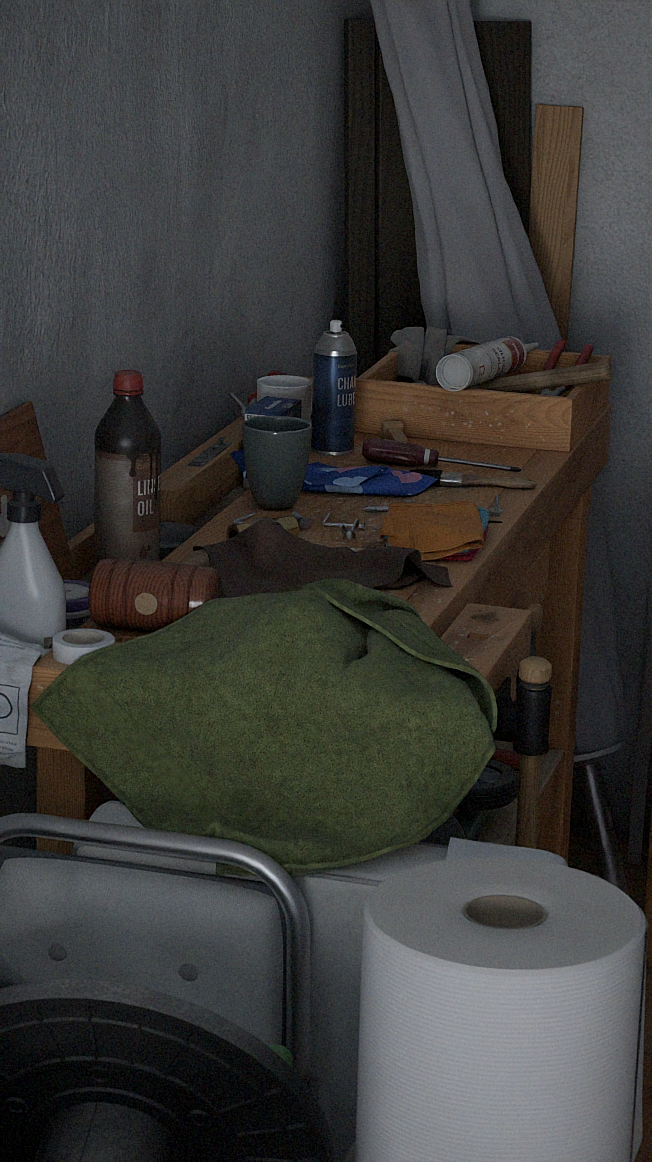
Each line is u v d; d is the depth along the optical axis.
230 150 3.628
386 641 2.631
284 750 2.582
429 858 2.532
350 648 2.634
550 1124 2.117
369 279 4.159
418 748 2.555
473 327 4.052
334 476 3.324
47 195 2.998
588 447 3.664
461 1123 2.117
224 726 2.599
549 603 3.733
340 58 4.107
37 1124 2.306
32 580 2.713
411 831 2.527
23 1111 2.300
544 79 4.239
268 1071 2.218
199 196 3.520
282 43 3.804
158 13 3.292
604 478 4.391
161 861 2.556
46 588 2.715
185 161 3.446
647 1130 3.561
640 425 4.351
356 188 4.127
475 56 4.097
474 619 2.844
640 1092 2.249
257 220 3.774
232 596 2.884
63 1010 2.222
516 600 3.284
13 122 2.885
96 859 2.567
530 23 4.202
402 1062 2.134
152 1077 2.252
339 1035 2.584
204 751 2.608
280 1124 2.258
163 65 3.335
